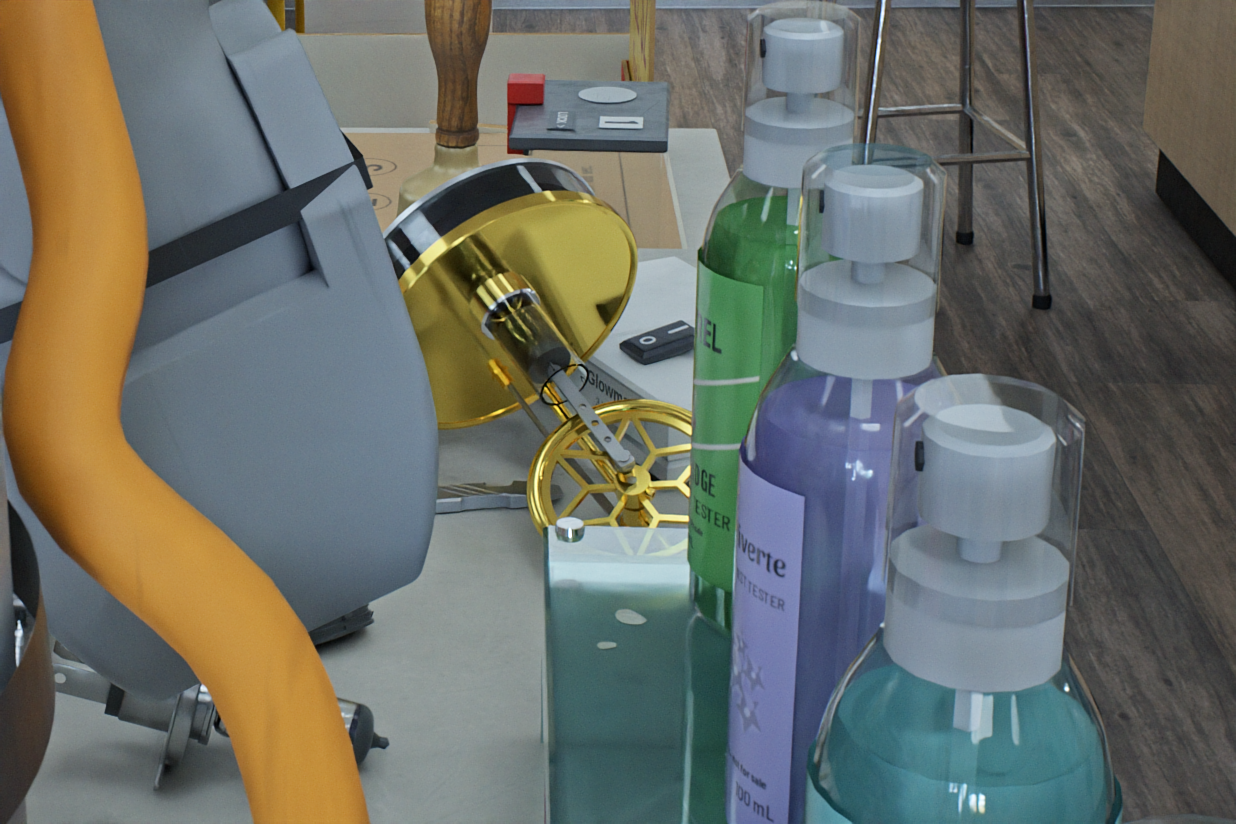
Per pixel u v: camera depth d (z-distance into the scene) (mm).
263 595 173
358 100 2285
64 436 169
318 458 419
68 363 171
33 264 176
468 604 723
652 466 797
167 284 393
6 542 148
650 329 851
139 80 374
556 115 1144
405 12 2705
